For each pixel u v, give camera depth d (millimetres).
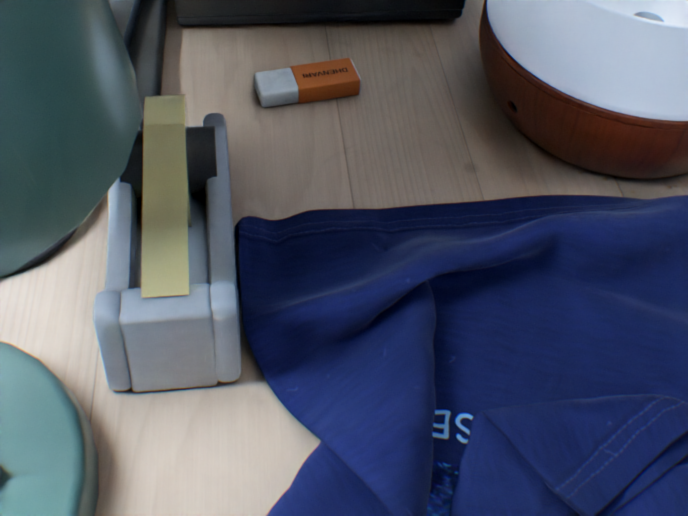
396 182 475
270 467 354
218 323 350
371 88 535
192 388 380
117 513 340
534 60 450
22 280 422
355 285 400
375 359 378
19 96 153
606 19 418
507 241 407
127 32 543
